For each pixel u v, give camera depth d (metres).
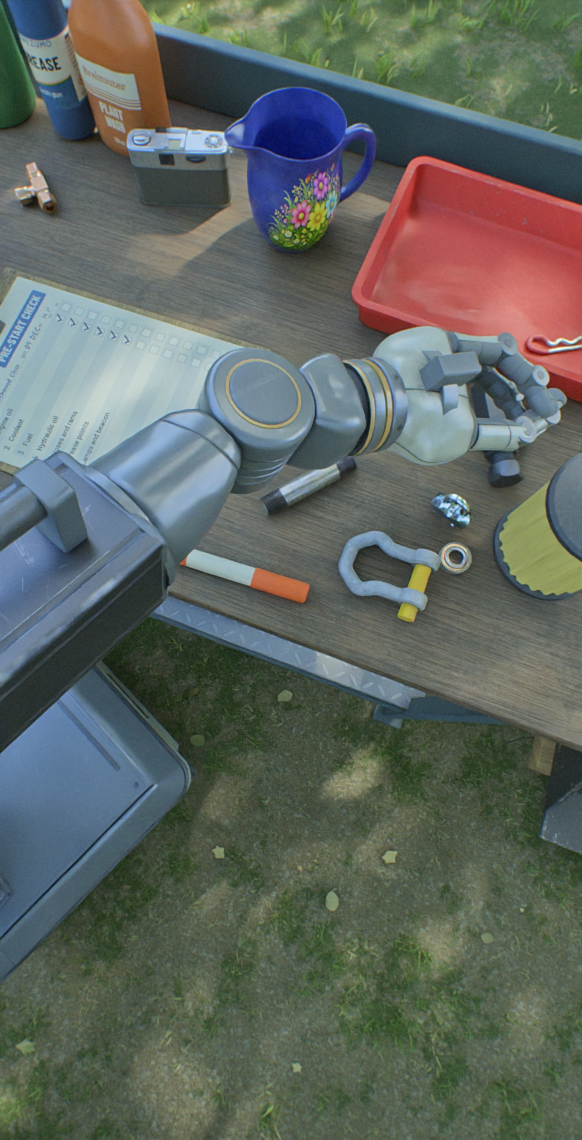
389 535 0.539
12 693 0.216
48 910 1.014
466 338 0.373
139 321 0.594
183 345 0.587
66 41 0.573
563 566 0.451
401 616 0.501
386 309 0.552
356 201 0.643
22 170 0.654
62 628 0.216
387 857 1.243
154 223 0.634
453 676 0.505
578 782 1.123
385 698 1.084
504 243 0.625
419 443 0.352
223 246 0.626
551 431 0.568
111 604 0.237
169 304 0.606
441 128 0.600
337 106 0.522
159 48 0.629
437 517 0.544
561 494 0.424
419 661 0.508
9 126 0.666
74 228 0.632
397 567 0.531
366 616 0.519
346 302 0.608
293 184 0.527
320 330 0.598
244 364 0.290
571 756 1.182
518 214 0.609
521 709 0.497
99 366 0.580
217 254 0.624
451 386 0.342
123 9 0.523
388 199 0.644
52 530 0.216
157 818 1.086
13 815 1.026
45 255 0.623
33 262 0.620
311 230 0.577
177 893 1.228
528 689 0.502
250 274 0.617
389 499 0.549
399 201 0.587
